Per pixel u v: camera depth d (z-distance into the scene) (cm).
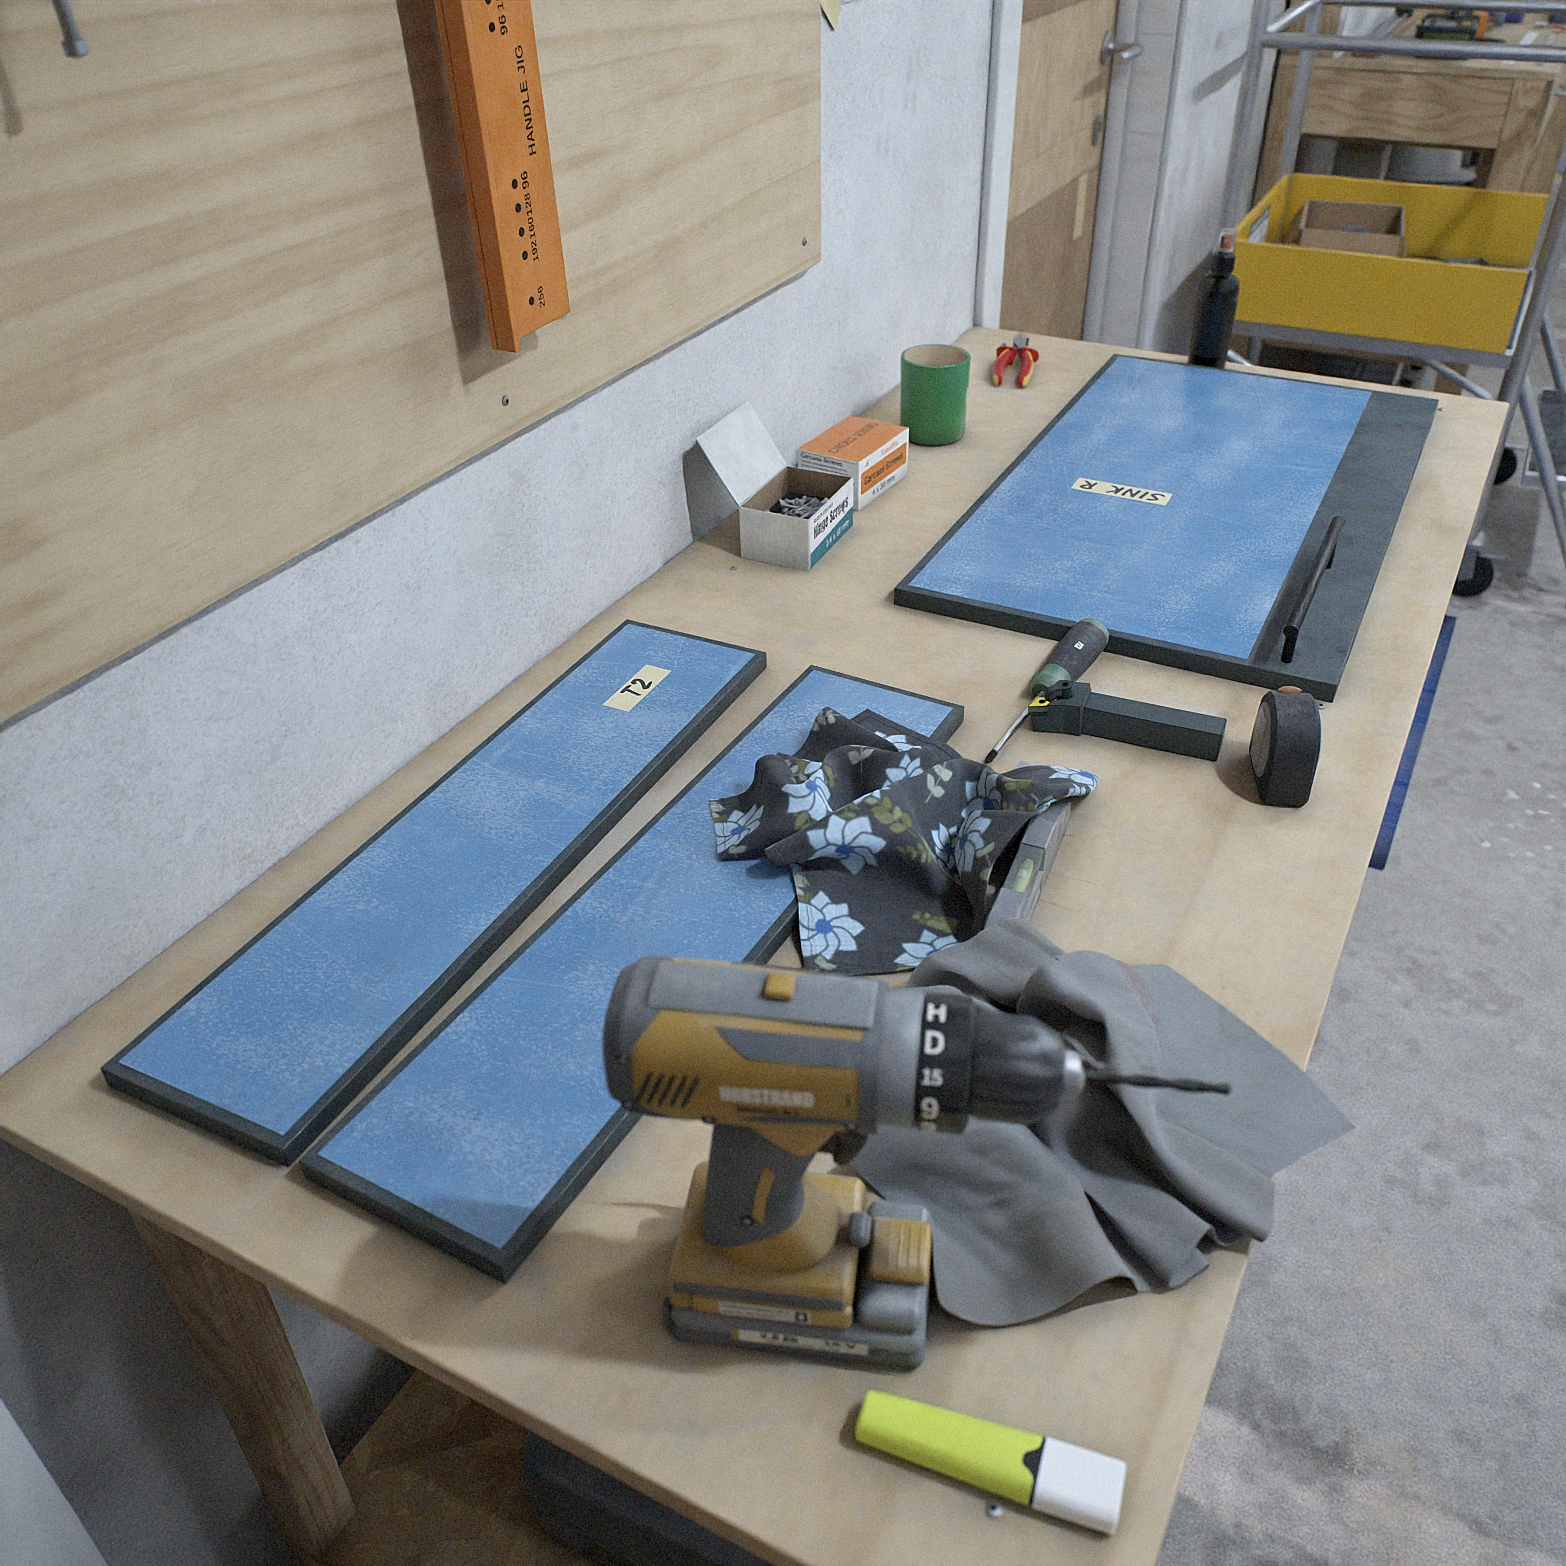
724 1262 66.2
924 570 131.0
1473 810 228.3
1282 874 96.9
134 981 90.0
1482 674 262.5
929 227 173.2
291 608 95.0
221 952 92.1
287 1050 82.6
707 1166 70.8
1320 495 143.1
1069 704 109.6
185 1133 79.7
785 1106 58.1
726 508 146.0
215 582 86.6
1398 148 450.8
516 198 96.3
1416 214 308.5
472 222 93.6
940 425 158.0
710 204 124.9
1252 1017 85.8
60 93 69.7
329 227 87.1
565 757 107.1
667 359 128.3
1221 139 297.3
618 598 131.9
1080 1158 75.6
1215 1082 81.0
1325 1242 161.8
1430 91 310.6
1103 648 119.4
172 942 93.5
